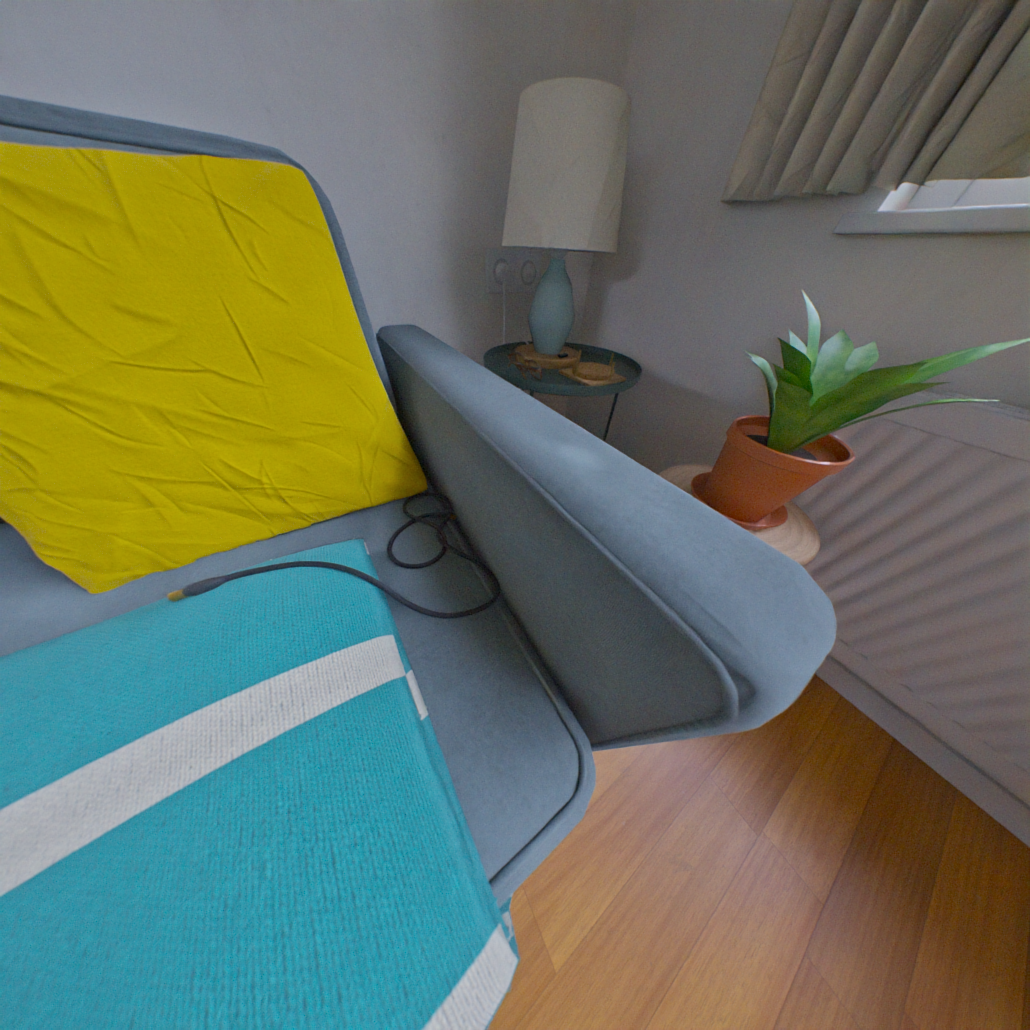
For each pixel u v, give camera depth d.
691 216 0.568
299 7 0.367
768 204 0.475
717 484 0.445
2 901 0.141
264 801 0.171
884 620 0.493
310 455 0.327
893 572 0.466
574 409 1.075
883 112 0.335
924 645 0.463
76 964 0.129
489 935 0.149
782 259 0.485
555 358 0.664
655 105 0.553
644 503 0.188
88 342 0.228
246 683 0.207
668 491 0.200
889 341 0.423
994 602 0.390
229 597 0.249
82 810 0.161
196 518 0.299
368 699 0.219
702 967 0.384
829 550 0.523
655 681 0.154
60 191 0.208
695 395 0.685
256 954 0.132
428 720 0.227
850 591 0.522
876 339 0.432
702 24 0.466
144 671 0.202
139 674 0.201
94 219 0.214
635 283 0.710
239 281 0.261
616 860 0.450
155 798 0.167
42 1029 0.118
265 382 0.289
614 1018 0.356
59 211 0.208
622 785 0.514
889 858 0.464
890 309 0.412
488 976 0.143
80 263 0.216
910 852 0.470
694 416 0.705
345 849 0.160
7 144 0.203
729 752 0.556
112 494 0.263
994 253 0.338
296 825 0.165
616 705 0.204
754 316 0.542
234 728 0.192
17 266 0.204
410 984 0.133
